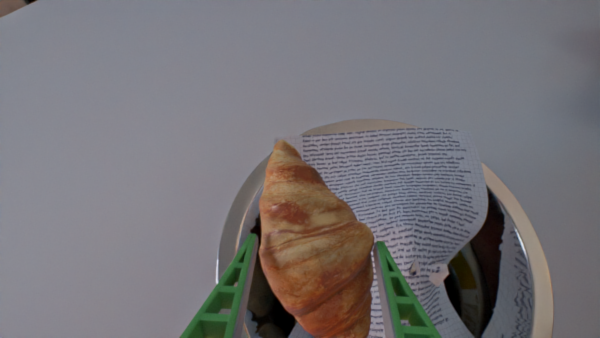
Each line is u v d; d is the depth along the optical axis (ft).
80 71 1.729
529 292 0.994
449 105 1.704
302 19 1.923
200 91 1.698
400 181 1.099
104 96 1.669
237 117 1.640
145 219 1.419
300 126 1.629
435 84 1.757
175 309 1.279
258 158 1.552
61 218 1.411
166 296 1.297
